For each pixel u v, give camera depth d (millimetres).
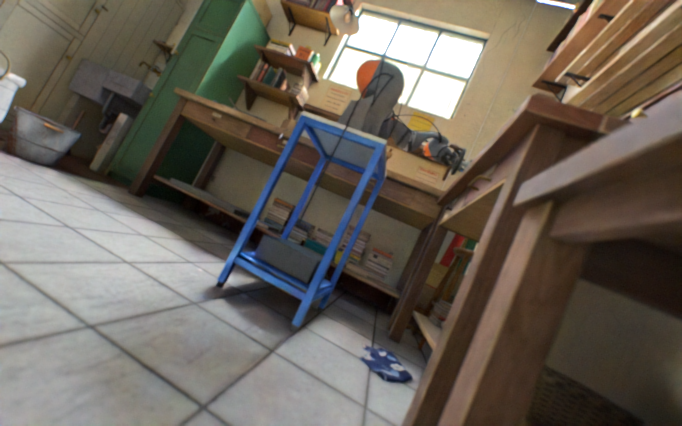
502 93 2313
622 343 797
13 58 2096
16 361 370
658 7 1037
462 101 2359
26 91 2231
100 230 994
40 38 2180
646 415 661
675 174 254
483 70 2375
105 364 432
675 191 246
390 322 1531
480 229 1153
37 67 2232
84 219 1029
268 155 2049
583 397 518
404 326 1366
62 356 410
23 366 368
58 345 426
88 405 357
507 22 2416
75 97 2441
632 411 694
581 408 518
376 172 1321
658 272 407
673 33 834
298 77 2679
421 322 1138
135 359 471
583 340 932
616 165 293
